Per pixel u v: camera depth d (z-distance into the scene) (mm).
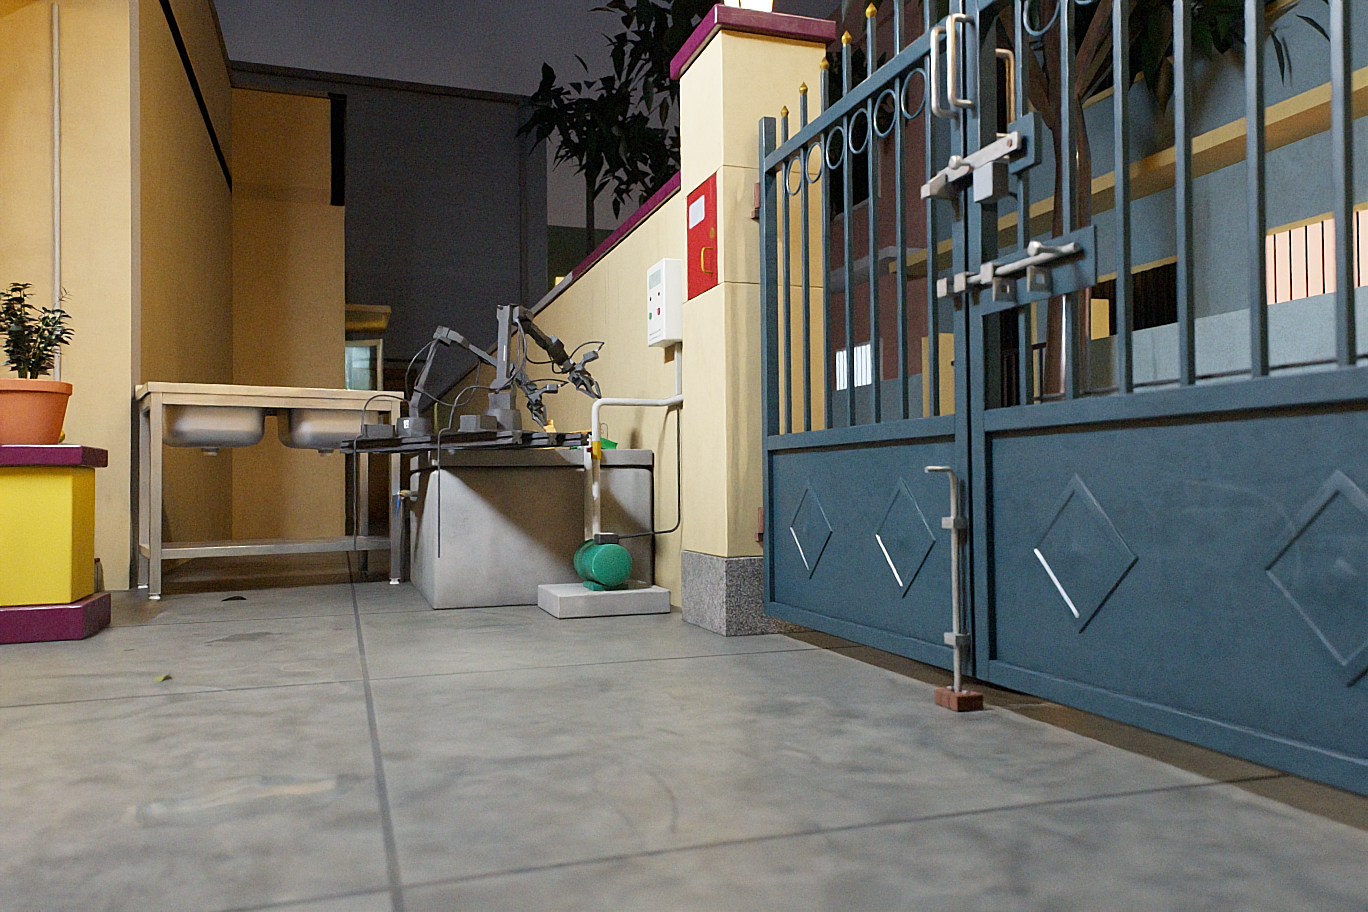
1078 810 1341
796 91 2993
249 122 8907
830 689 2124
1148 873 1129
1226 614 1408
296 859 1193
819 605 2585
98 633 3102
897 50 2219
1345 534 1242
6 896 1107
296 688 2203
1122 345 1584
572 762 1586
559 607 3269
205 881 1134
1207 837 1242
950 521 1945
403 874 1141
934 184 1960
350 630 3081
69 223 4432
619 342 4324
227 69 8487
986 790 1427
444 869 1154
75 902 1086
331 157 9111
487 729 1807
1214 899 1061
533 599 3672
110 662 2577
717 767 1550
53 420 3086
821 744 1680
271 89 8944
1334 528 1255
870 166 2329
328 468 9020
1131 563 1568
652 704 1995
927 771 1521
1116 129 1599
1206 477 1439
